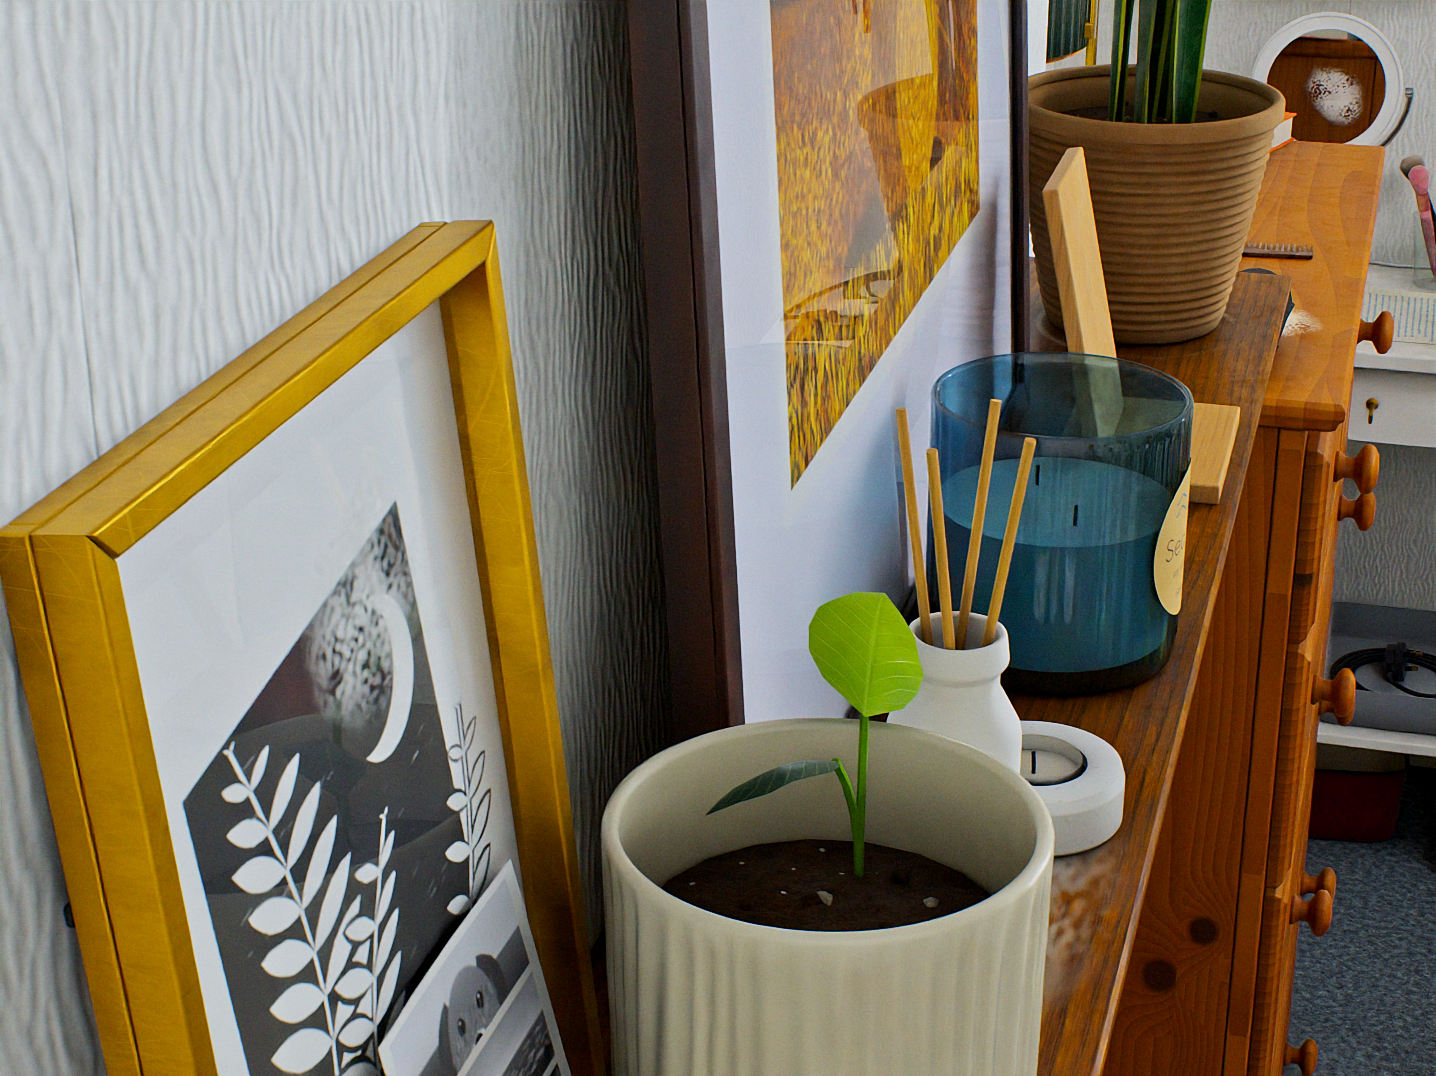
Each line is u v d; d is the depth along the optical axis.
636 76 0.783
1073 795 0.986
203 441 0.541
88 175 0.522
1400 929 3.370
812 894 0.787
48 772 0.520
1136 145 1.480
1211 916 2.104
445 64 0.706
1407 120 3.452
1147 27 1.493
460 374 0.707
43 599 0.504
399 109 0.677
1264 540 1.967
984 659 0.873
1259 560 1.975
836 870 0.812
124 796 0.517
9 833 0.519
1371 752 3.605
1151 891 2.110
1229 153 1.495
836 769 0.779
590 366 0.861
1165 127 1.472
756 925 0.708
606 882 0.757
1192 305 1.544
